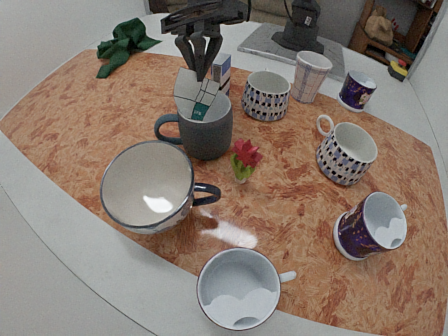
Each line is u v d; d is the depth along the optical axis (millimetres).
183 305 226
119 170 252
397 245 184
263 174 337
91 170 339
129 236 275
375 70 609
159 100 447
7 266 113
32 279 133
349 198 310
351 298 220
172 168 287
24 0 337
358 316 204
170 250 267
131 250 265
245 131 391
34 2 378
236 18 224
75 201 304
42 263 185
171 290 237
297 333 202
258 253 189
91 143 376
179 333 205
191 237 278
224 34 691
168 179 297
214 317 158
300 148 369
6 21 321
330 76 523
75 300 164
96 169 340
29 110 464
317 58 397
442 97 386
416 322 175
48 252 236
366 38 1145
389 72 609
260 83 431
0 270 98
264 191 319
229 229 285
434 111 429
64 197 307
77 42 654
